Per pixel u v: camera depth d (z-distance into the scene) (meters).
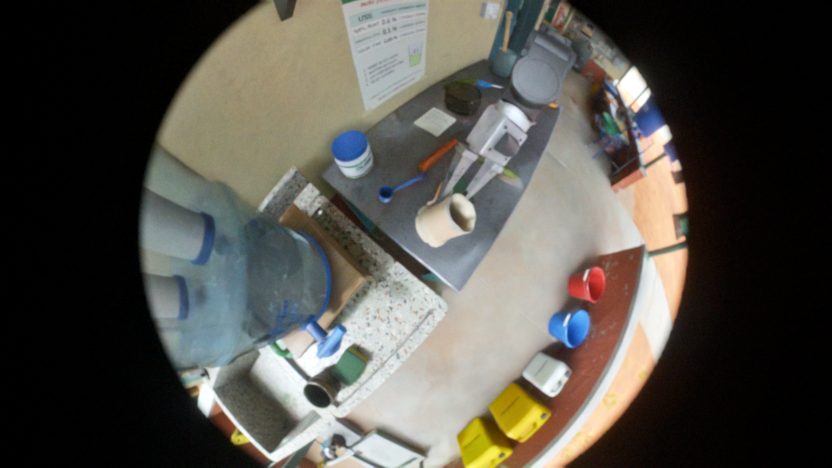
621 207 1.391
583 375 0.654
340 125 0.462
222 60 0.097
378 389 1.008
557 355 1.018
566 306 1.142
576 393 0.593
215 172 0.224
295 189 0.455
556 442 0.389
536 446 0.471
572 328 0.999
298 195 0.481
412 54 0.426
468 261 0.464
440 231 0.317
